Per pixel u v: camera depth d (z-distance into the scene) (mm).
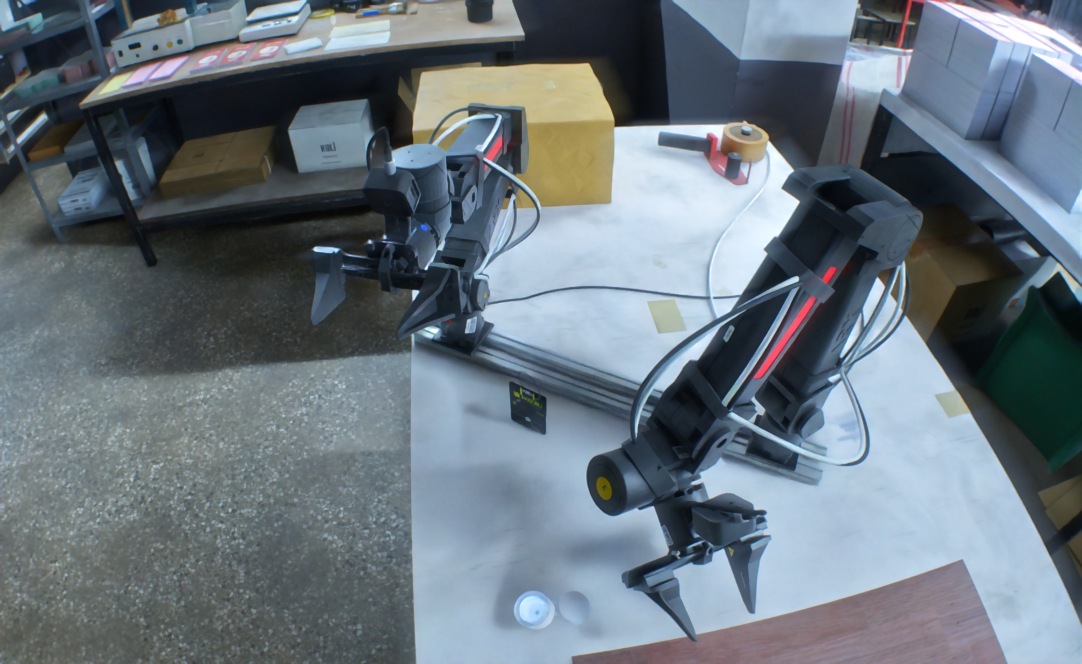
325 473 1792
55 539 1547
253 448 1848
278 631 1428
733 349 526
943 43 1386
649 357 917
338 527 1663
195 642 1380
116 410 1937
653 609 644
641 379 887
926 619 603
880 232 448
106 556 1531
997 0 3941
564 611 627
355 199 2478
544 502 746
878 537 690
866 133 2177
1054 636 554
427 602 651
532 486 762
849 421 824
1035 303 1410
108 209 2662
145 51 2141
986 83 1284
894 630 599
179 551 1572
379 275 606
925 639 585
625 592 660
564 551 698
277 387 2032
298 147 2509
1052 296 1458
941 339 1765
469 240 843
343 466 1811
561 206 1203
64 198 2582
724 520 508
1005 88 1305
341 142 2518
